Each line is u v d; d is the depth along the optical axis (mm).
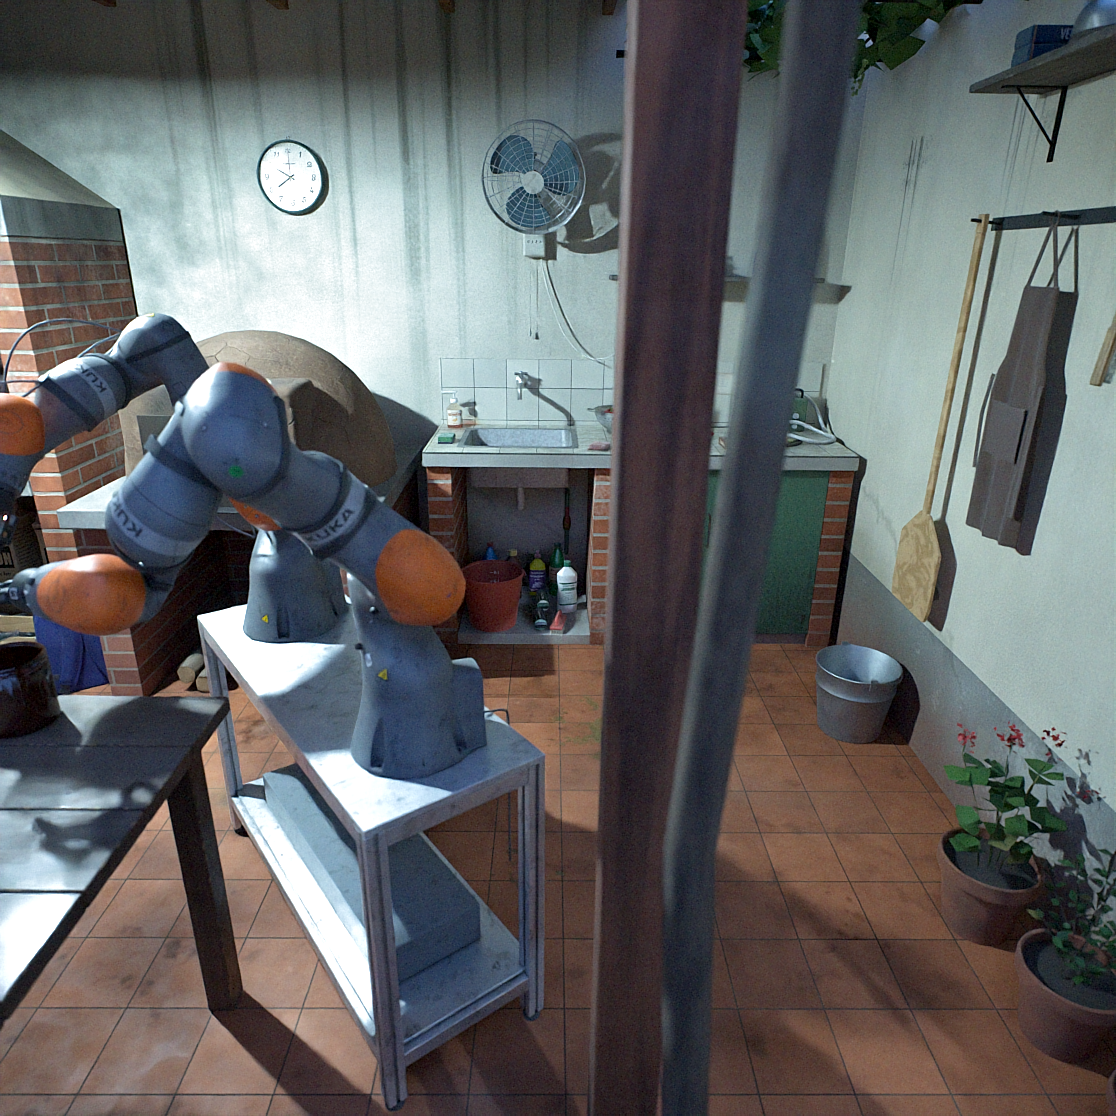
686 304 786
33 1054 1692
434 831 2367
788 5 474
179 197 3374
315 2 3127
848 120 3292
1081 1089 1649
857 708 2751
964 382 2465
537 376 3645
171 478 1146
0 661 1525
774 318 527
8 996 965
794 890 2162
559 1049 1718
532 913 1664
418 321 3564
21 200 2756
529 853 1603
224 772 2283
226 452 1052
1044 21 2078
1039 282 2090
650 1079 1182
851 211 3409
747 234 3446
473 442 3608
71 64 3195
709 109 725
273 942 1977
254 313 3546
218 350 2857
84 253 3130
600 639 3511
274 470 1094
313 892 1935
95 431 3216
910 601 2667
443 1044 1726
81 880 1140
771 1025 1778
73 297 3060
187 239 3433
